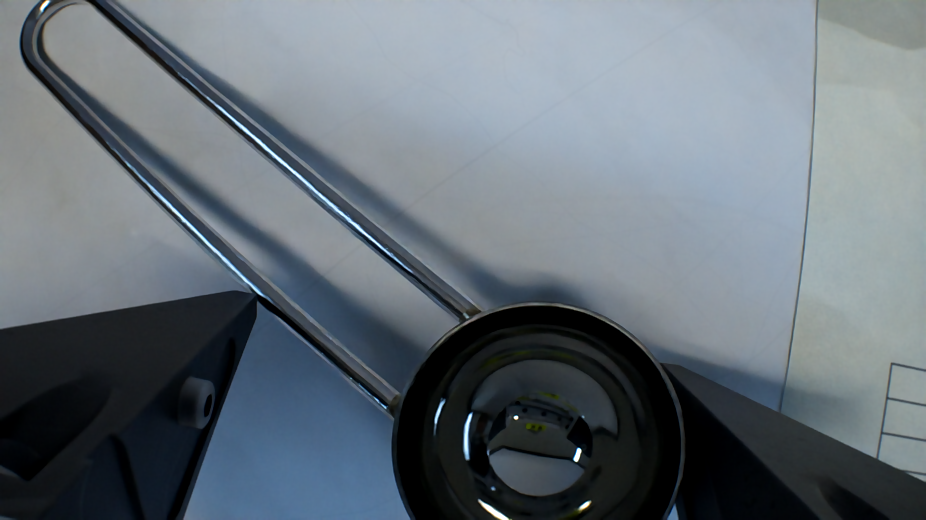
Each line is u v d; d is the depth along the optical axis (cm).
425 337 11.6
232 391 11.4
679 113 12.4
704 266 11.8
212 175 12.1
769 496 6.6
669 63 12.6
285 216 12.0
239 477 11.1
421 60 12.5
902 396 11.3
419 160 12.2
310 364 11.5
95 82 12.5
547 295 11.7
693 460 8.7
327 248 11.9
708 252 11.9
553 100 12.4
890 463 11.1
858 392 11.4
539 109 12.4
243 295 9.5
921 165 12.2
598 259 11.9
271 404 11.4
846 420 11.3
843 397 11.3
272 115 12.3
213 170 12.1
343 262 11.8
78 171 12.1
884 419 11.3
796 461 7.0
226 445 11.2
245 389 11.4
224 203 12.0
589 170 12.1
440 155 12.2
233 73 12.5
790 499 6.2
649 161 12.2
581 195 12.1
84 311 11.6
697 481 8.4
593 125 12.3
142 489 5.5
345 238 11.9
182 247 11.9
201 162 12.2
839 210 12.0
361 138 12.2
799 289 11.7
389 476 11.2
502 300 11.7
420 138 12.2
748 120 12.4
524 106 12.4
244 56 12.5
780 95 12.5
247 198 12.0
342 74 12.5
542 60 12.5
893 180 12.1
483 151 12.2
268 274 11.8
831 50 12.6
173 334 7.3
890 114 12.4
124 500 5.2
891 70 12.6
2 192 12.0
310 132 12.3
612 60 12.5
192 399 6.4
